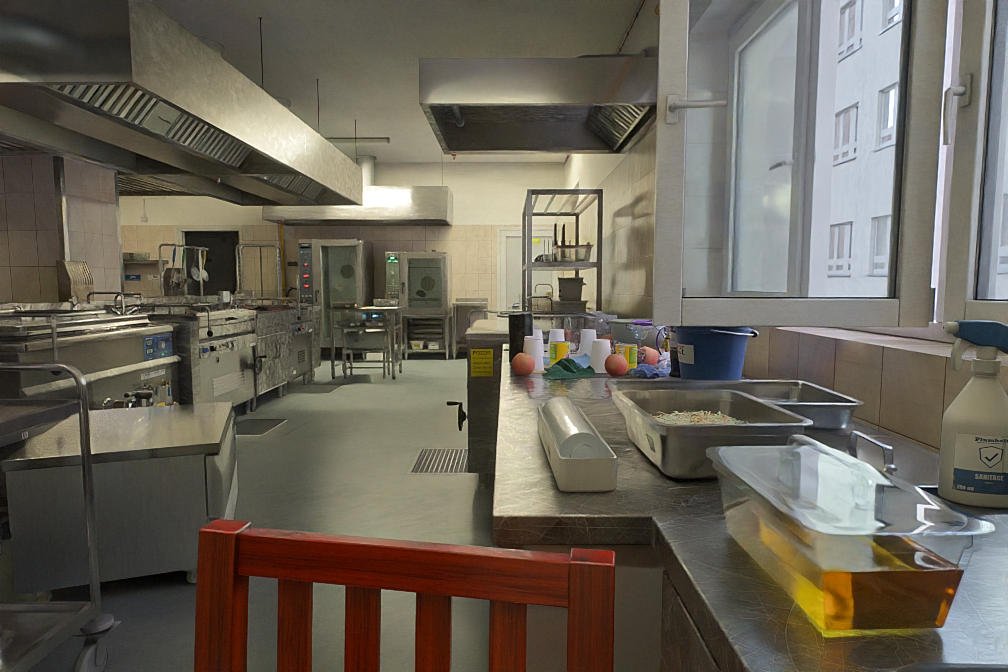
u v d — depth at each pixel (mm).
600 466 936
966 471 879
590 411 1535
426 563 656
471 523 2979
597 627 608
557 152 4619
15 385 2917
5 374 2913
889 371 1459
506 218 9844
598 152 4621
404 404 5904
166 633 2045
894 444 1191
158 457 2255
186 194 6482
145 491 2250
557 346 2249
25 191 4489
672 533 738
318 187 7088
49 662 1890
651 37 3871
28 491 2121
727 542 713
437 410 5624
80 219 4691
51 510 2150
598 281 4779
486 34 4751
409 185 9807
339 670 1849
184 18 4458
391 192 8912
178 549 2306
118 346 3647
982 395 874
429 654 661
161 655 1924
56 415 1605
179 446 2277
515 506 883
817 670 477
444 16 4430
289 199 6825
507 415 1490
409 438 4611
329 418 5297
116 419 2722
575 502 899
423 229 9865
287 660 694
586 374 2141
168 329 4133
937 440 1297
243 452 4235
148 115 3804
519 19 4482
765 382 1609
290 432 4801
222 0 4175
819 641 516
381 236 9880
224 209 9862
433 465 3946
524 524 852
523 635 642
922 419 1344
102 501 2203
